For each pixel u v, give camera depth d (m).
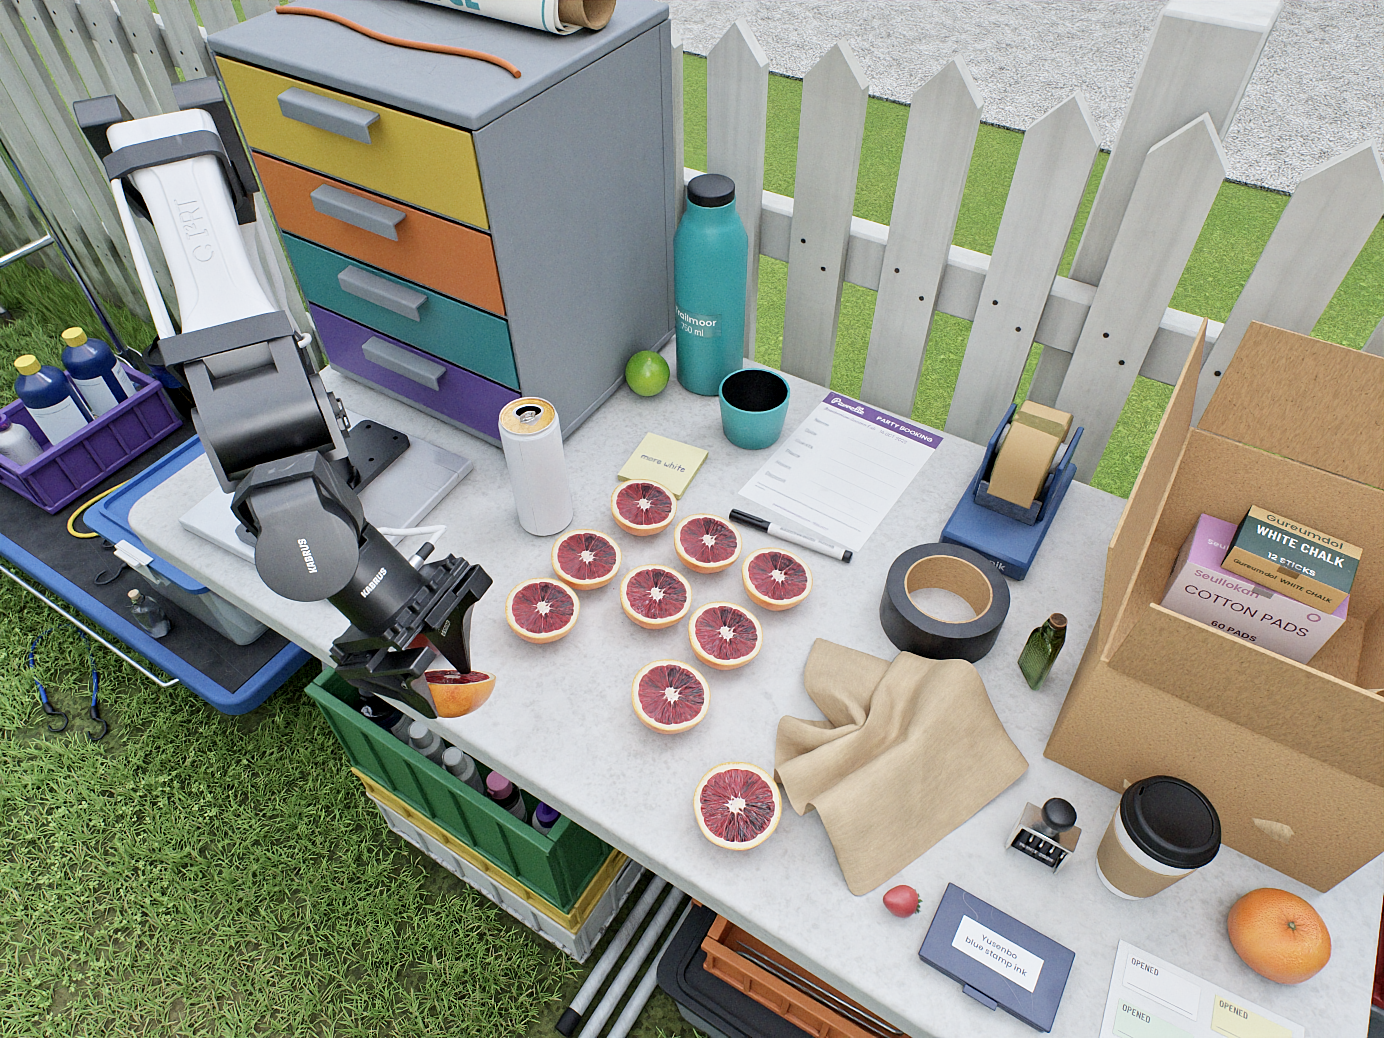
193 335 0.561
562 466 0.900
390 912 1.380
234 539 0.935
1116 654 0.639
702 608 0.841
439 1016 1.291
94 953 1.361
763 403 1.063
